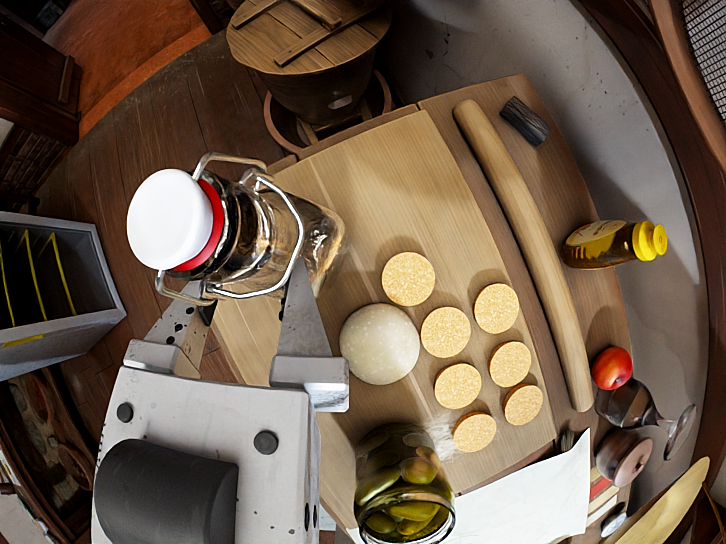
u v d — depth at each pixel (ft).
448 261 1.074
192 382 0.251
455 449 1.086
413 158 1.068
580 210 1.186
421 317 1.077
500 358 1.038
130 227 0.210
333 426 1.084
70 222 2.969
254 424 0.232
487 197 1.187
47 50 2.110
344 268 1.075
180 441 0.209
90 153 3.593
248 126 3.590
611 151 1.046
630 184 1.015
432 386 1.081
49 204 3.608
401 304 1.035
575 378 1.093
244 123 3.590
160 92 3.578
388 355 0.951
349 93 2.235
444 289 1.075
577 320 1.083
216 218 0.245
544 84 1.245
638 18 0.429
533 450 1.086
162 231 0.212
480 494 1.207
